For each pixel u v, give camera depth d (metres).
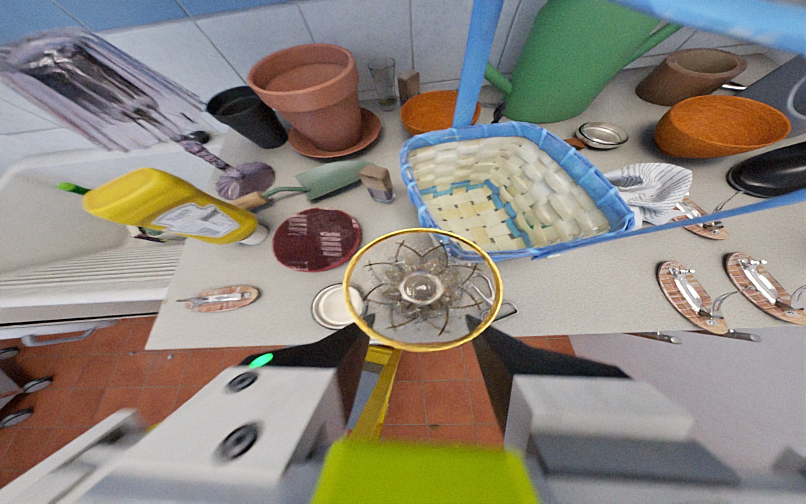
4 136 0.456
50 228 0.531
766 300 0.212
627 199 0.222
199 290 0.279
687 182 0.205
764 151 0.285
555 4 0.229
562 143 0.191
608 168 0.297
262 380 0.063
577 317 0.225
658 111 0.332
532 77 0.286
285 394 0.058
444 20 0.299
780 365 0.388
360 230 0.294
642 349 0.636
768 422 0.410
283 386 0.061
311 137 0.320
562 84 0.280
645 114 0.331
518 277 0.248
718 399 0.479
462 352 0.976
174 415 0.053
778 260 0.229
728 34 0.051
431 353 0.986
